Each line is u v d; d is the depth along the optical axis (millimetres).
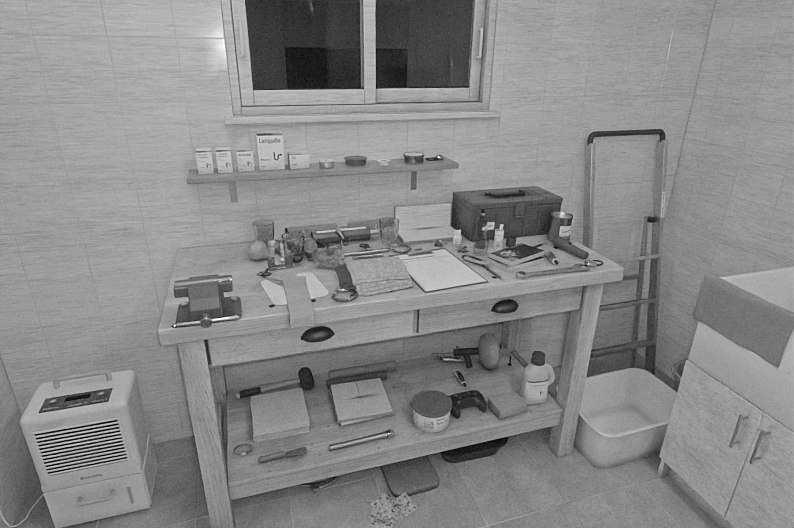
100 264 1803
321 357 2232
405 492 1887
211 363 1480
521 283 1626
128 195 1746
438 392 1962
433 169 1906
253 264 1726
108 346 1923
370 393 2025
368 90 1867
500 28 1923
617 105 2210
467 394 2010
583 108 2164
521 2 1911
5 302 1754
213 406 1502
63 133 1619
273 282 1582
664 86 2247
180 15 1595
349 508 1848
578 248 1822
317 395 2065
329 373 2147
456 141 2042
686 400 1806
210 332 1363
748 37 2044
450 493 1917
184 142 1737
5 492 1749
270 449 1784
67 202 1696
